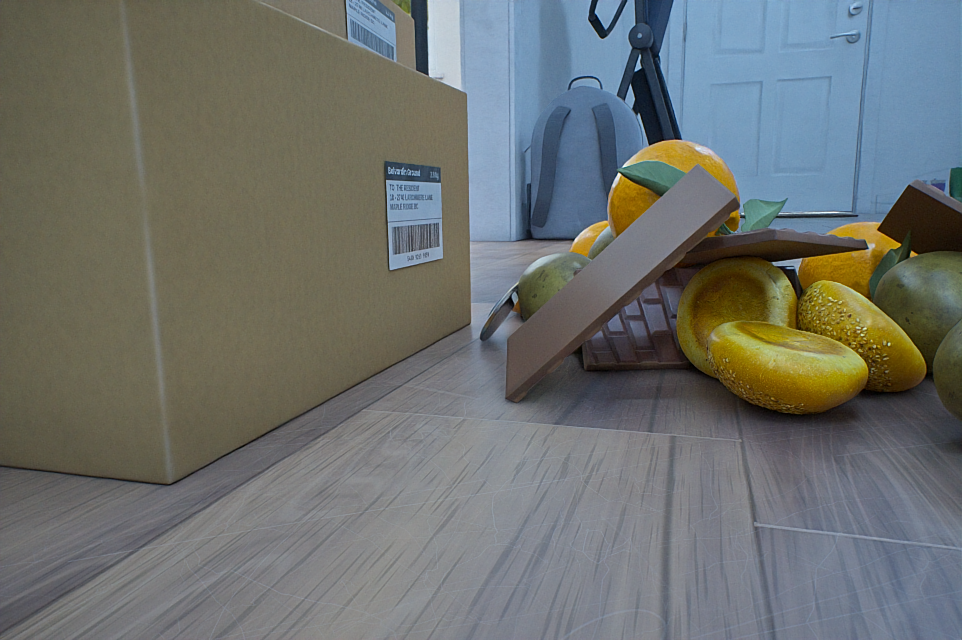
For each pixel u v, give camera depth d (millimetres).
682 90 4099
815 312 387
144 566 219
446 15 4430
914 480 276
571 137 1856
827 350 353
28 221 279
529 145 2089
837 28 3831
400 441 327
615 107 1825
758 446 314
